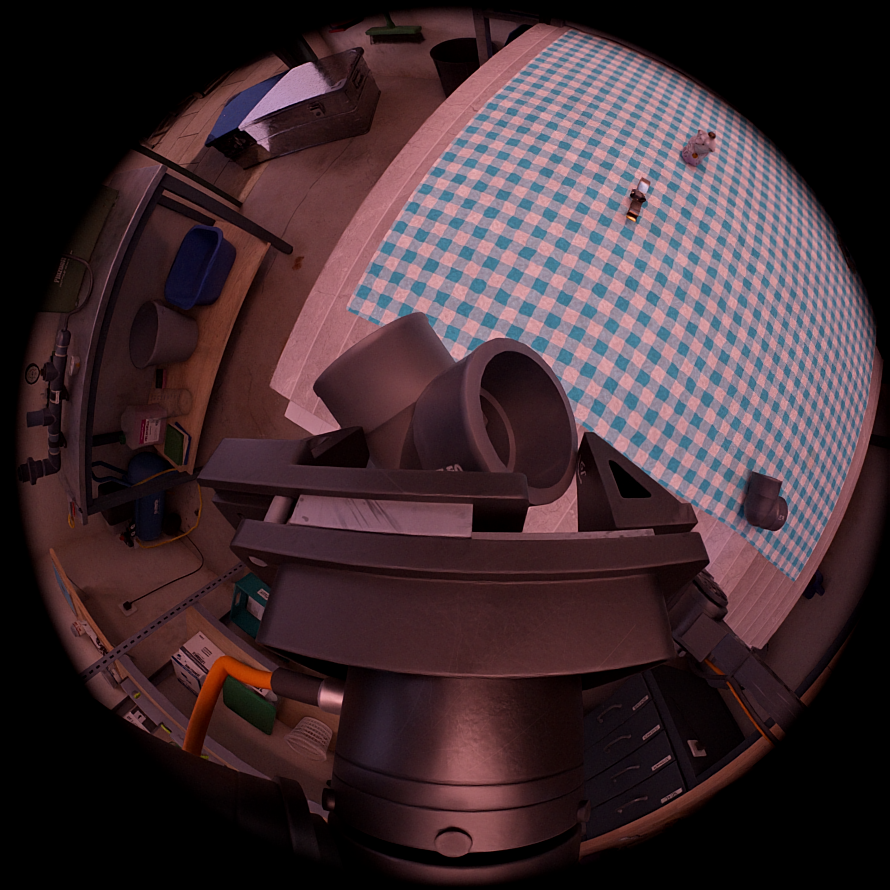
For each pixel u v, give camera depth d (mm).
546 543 59
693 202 344
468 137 385
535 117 358
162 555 1340
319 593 55
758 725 145
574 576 55
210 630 910
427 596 56
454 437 102
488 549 58
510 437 153
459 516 67
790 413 376
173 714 493
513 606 54
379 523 66
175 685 790
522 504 68
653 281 389
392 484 70
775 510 352
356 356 117
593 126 348
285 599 54
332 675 80
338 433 115
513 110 360
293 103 722
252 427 1318
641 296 395
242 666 68
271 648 53
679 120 306
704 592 300
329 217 1129
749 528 417
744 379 385
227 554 1465
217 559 1488
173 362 1074
